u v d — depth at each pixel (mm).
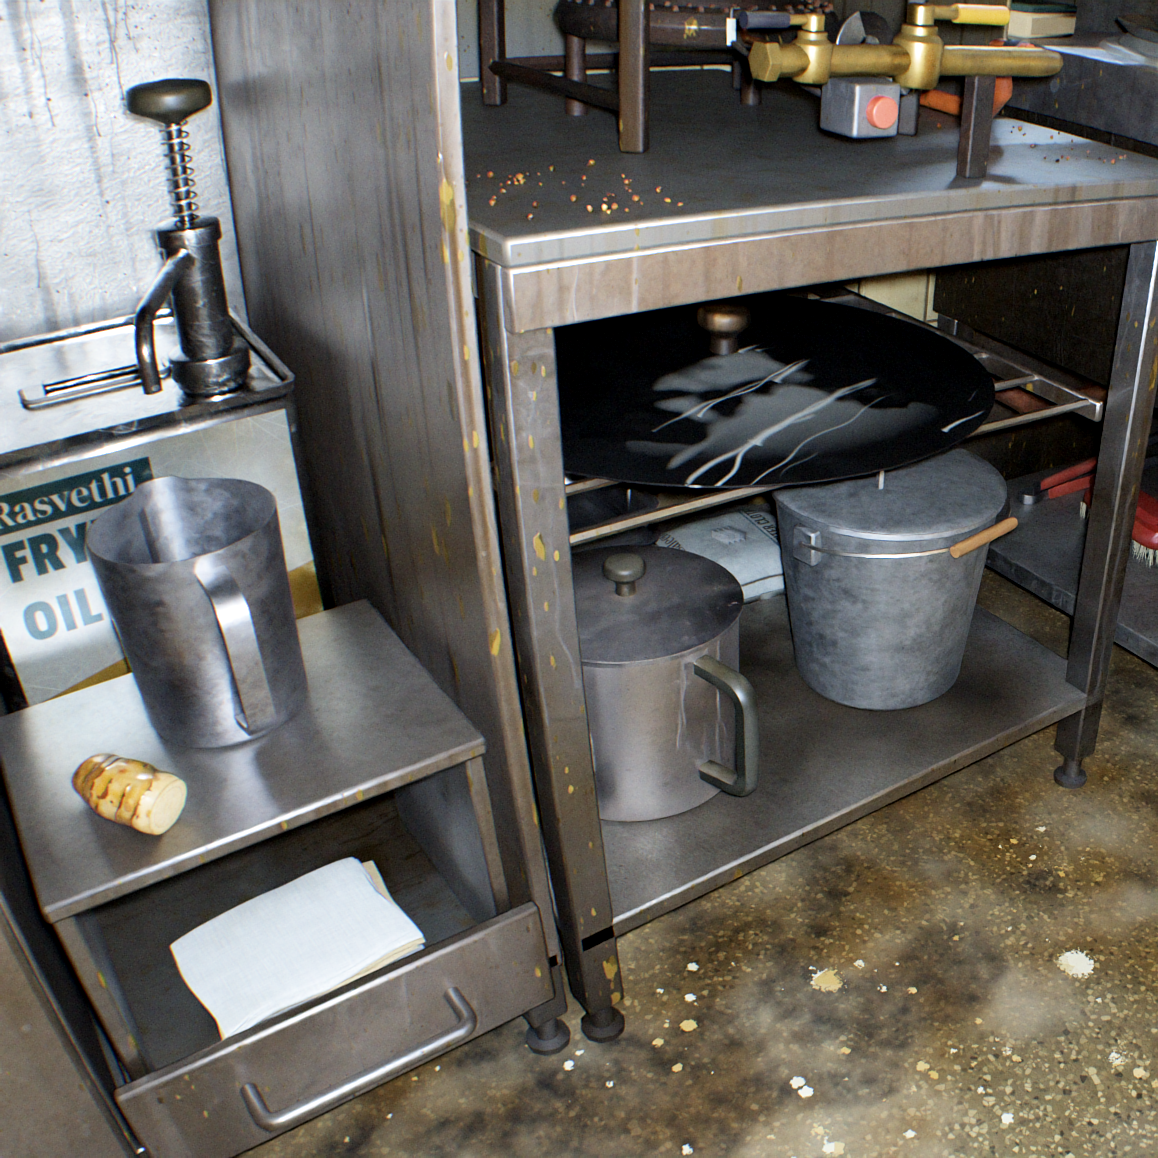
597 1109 841
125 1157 609
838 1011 953
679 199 645
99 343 777
